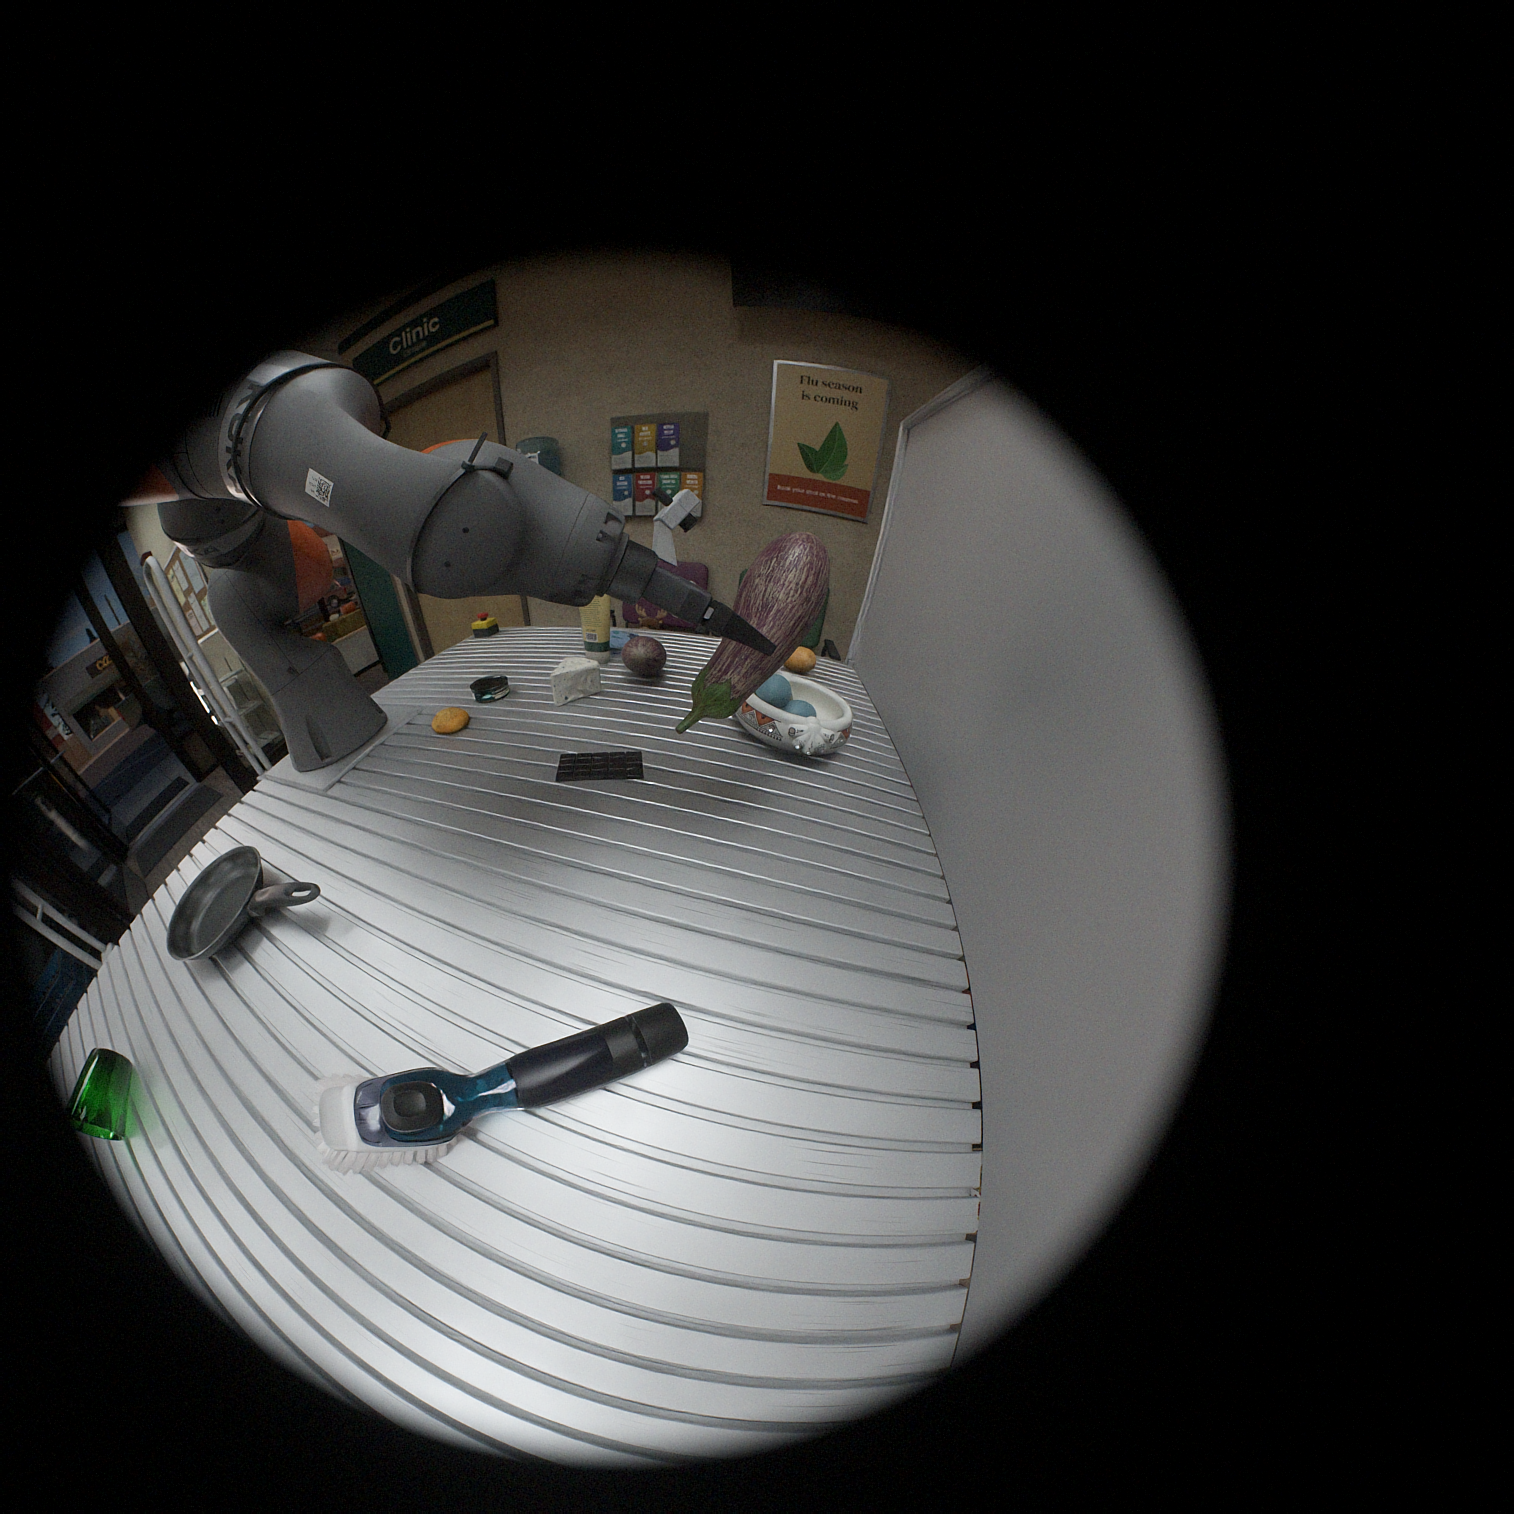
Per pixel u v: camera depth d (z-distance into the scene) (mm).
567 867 393
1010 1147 142
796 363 579
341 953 333
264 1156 173
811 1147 204
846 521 1036
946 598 371
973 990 262
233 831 468
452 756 556
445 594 204
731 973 309
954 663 368
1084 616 135
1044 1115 127
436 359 732
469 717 627
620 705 646
